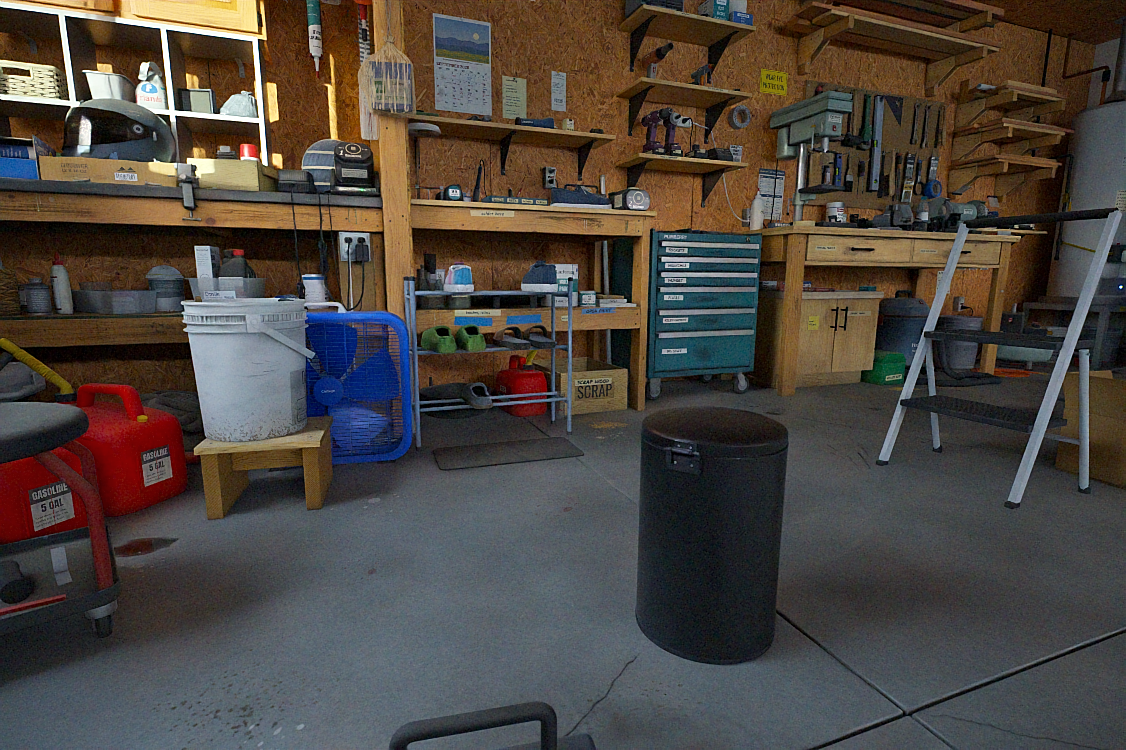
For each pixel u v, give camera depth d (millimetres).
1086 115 4034
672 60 3153
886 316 3696
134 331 1943
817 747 783
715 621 926
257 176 2024
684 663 943
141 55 2312
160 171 1907
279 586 1171
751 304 3034
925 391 3232
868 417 2620
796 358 3061
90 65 2157
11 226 2010
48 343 1863
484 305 2688
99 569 958
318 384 1844
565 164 3028
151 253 2431
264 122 2246
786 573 1232
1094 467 1808
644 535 996
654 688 886
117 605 996
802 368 3211
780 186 3549
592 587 1173
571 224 2450
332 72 2567
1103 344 4008
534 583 1187
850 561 1286
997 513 1553
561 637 1010
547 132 2717
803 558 1299
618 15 3002
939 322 4087
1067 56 4226
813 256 2989
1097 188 4003
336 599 1125
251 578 1201
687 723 816
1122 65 3980
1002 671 928
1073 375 1830
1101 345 4001
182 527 1443
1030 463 1584
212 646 981
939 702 871
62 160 1811
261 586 1171
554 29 2893
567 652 969
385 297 2258
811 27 3256
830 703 856
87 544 1175
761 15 3310
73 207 1830
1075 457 1859
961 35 3436
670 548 939
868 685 894
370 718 823
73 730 798
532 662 944
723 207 3426
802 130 3186
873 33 3332
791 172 3565
